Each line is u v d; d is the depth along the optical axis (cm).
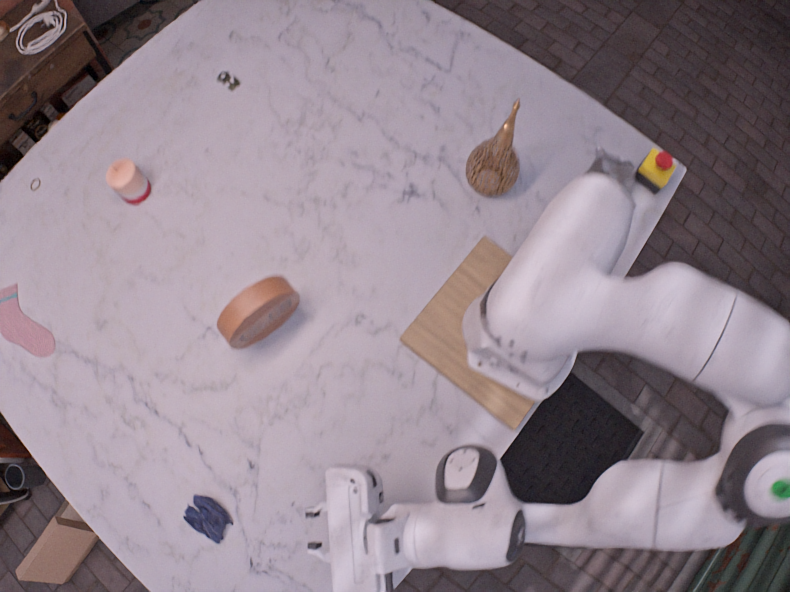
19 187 97.9
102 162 99.4
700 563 152.2
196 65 107.3
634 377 173.6
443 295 89.2
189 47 109.1
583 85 213.1
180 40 110.0
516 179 92.1
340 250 93.5
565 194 54.7
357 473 64.6
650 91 214.0
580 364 174.9
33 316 88.9
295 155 99.6
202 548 77.4
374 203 96.5
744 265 187.9
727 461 40.8
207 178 98.0
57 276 91.5
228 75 105.4
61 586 147.2
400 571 77.0
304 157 99.5
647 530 47.2
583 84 213.2
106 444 82.1
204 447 82.6
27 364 86.0
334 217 95.5
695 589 144.8
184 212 95.7
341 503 65.3
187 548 77.2
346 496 65.2
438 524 57.4
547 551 155.8
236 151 99.9
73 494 79.0
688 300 43.9
